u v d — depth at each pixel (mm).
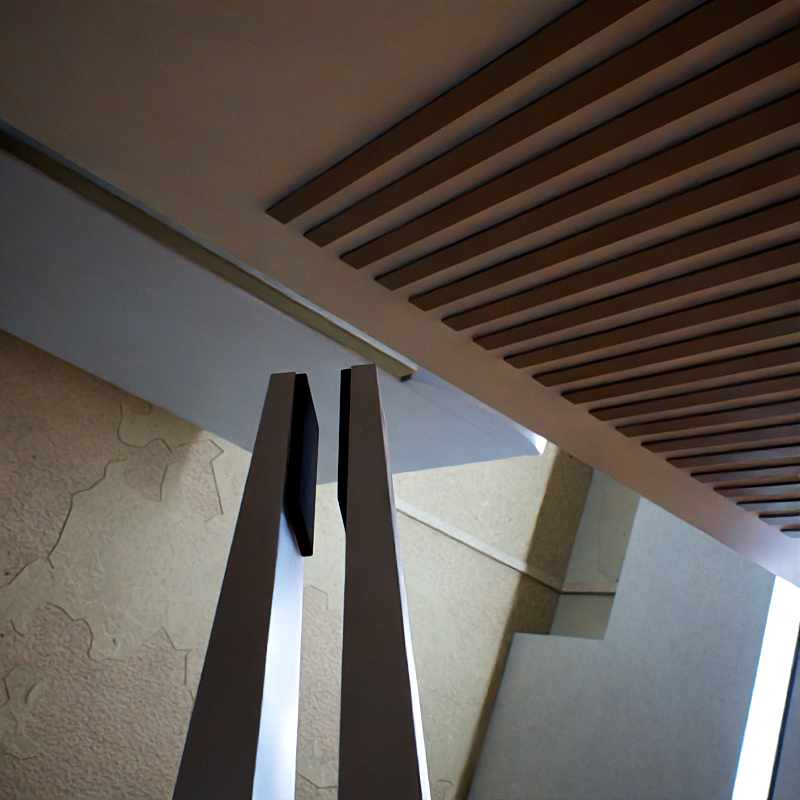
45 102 512
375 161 463
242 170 512
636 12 338
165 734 1980
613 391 604
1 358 1911
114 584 1965
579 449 712
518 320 565
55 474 1935
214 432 1918
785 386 533
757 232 422
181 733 1997
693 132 382
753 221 416
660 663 2055
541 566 2532
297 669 162
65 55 468
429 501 2380
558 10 348
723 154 388
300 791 2113
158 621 2000
